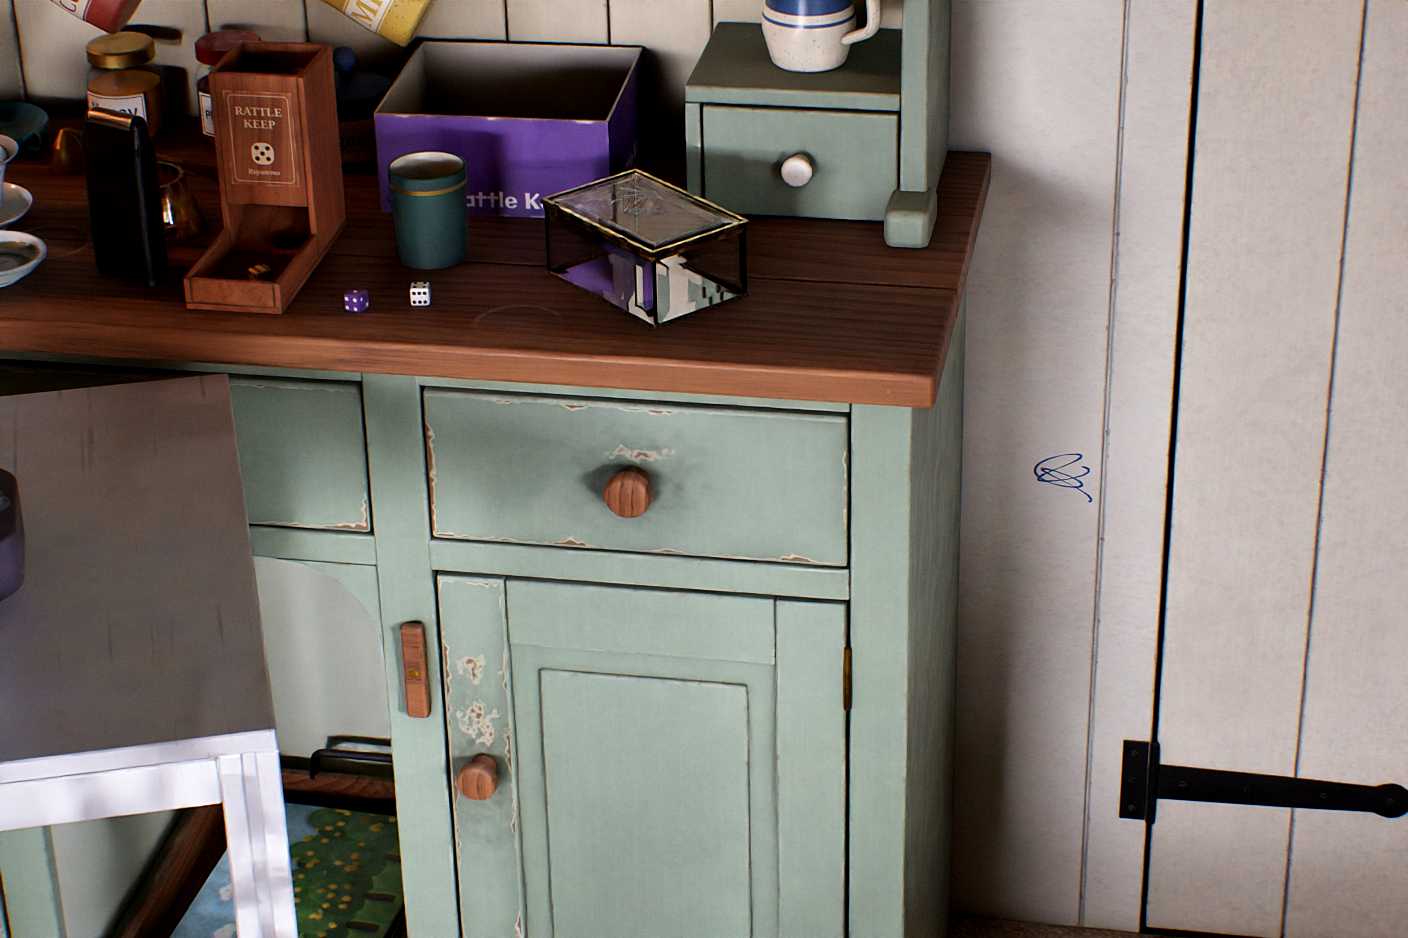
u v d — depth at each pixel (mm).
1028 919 3138
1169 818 3047
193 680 1982
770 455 2405
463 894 2675
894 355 2358
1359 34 2625
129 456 2273
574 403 2416
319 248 2539
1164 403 2827
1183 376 2811
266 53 2545
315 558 2536
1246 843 3044
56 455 2277
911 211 2529
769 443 2400
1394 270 2723
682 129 2770
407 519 2499
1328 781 2991
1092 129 2711
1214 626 2932
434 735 2599
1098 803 3054
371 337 2409
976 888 3132
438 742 2602
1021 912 3136
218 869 3025
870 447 2386
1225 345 2789
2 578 2076
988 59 2698
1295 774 3003
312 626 3111
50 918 2780
